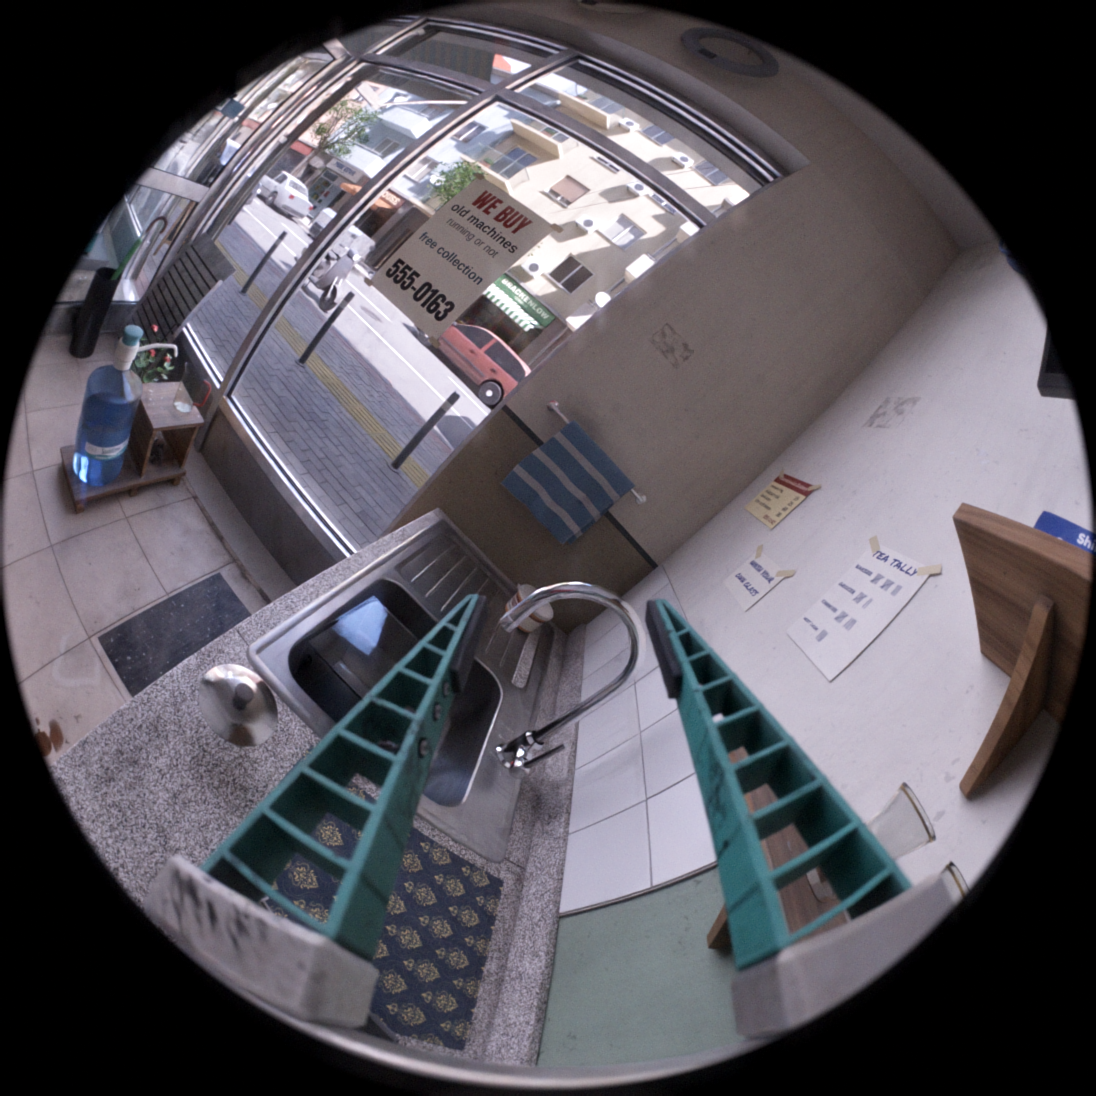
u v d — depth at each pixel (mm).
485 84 841
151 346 752
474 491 1185
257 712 316
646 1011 175
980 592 189
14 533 374
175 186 714
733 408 1028
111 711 552
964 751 173
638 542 1169
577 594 547
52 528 562
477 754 630
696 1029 126
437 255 1159
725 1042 96
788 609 572
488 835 493
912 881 126
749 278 905
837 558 548
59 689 402
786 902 119
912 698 272
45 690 347
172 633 914
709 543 1013
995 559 153
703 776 55
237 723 288
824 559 577
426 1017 183
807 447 925
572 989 244
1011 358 305
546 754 566
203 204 1011
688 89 725
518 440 1130
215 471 1491
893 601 382
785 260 863
